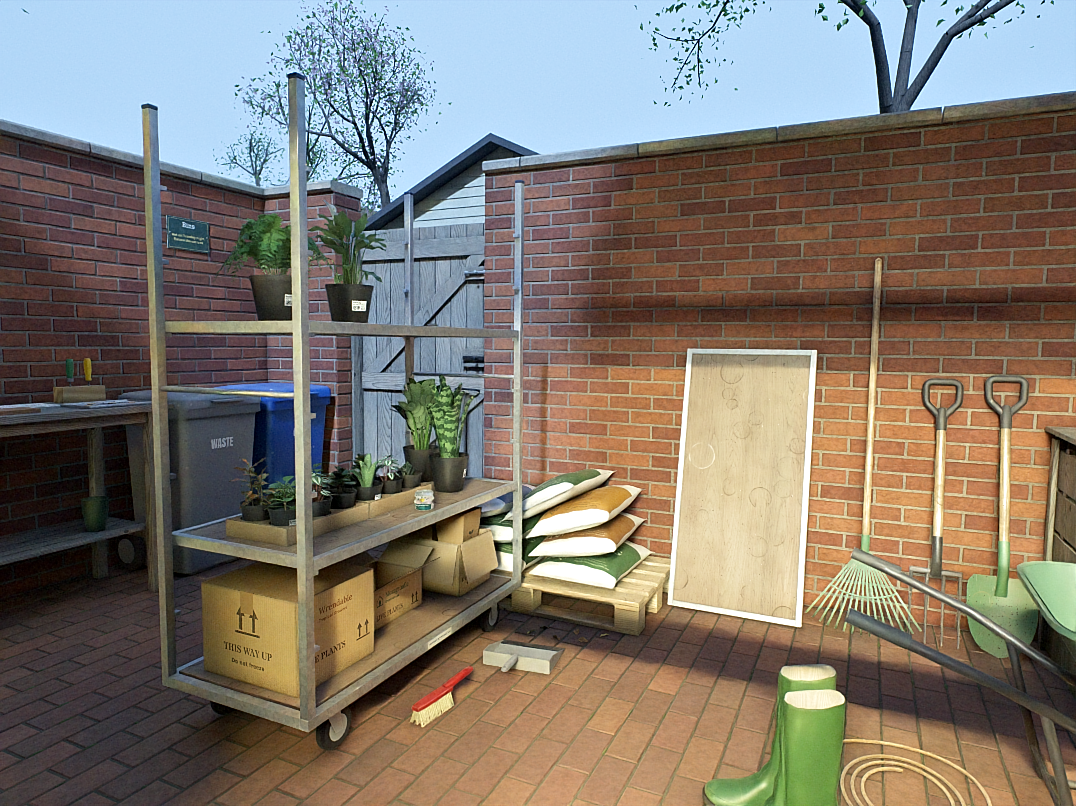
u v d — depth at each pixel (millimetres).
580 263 3392
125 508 3534
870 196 2832
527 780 1815
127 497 3545
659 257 3222
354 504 2208
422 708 2067
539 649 2581
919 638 2721
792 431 2929
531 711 2155
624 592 2822
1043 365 2621
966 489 2761
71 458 3282
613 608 3008
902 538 2872
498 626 2799
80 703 2179
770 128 2957
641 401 3308
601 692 2278
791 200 2961
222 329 1836
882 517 2895
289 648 1855
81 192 3272
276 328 1753
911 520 2849
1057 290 2587
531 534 2946
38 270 3121
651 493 3319
